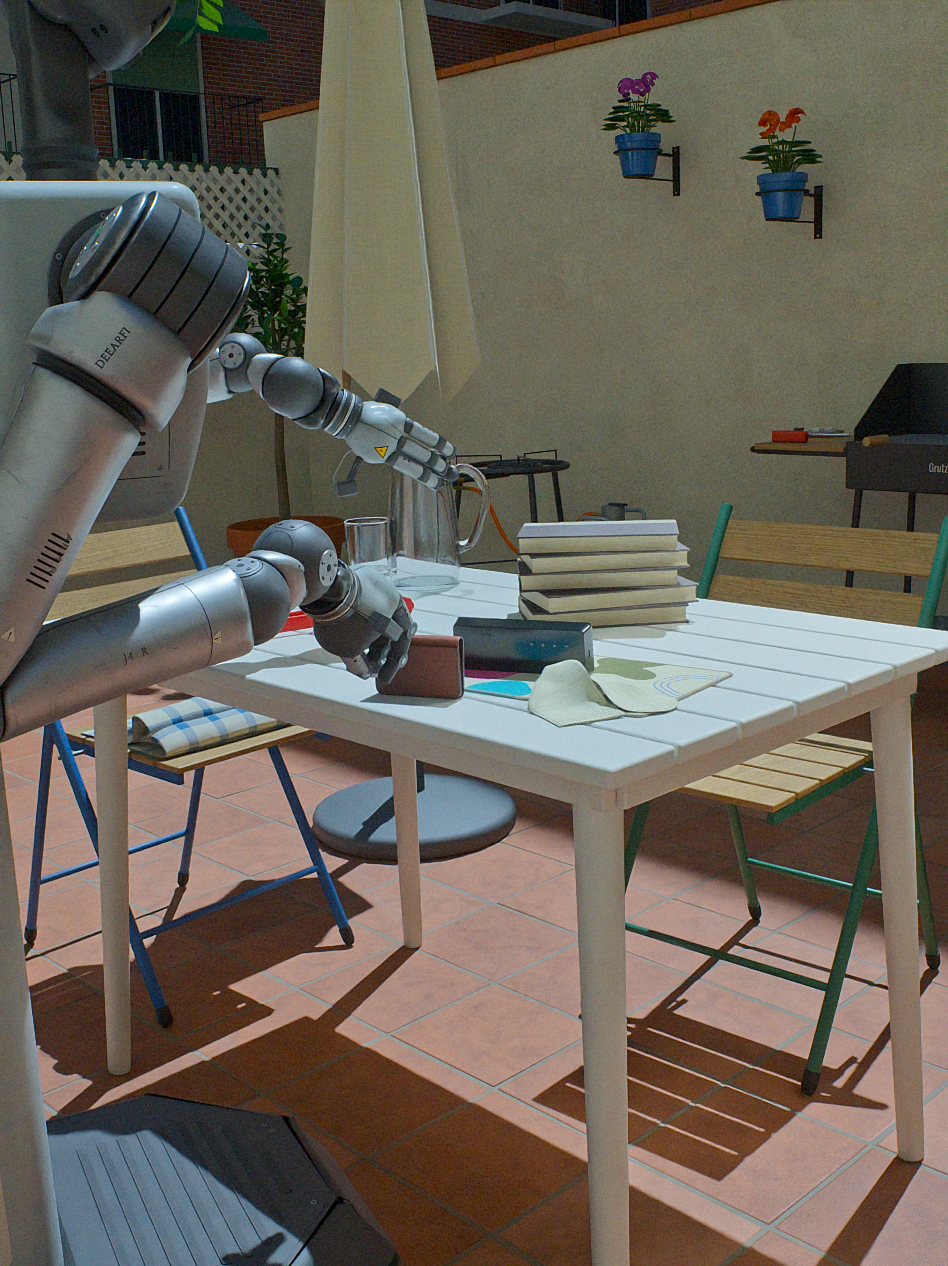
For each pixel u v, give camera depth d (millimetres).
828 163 4171
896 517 4217
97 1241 1330
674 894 2756
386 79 2788
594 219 4864
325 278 2928
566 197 4939
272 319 5301
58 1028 2295
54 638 1019
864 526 4303
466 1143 1922
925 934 2343
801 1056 2118
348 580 1243
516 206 5120
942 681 4192
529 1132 1943
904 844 1733
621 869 1336
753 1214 1739
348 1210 1380
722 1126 1938
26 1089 1200
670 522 1873
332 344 2941
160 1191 1408
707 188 4501
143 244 945
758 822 3136
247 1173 1434
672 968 2434
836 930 2556
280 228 6162
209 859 3044
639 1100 2014
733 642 1700
